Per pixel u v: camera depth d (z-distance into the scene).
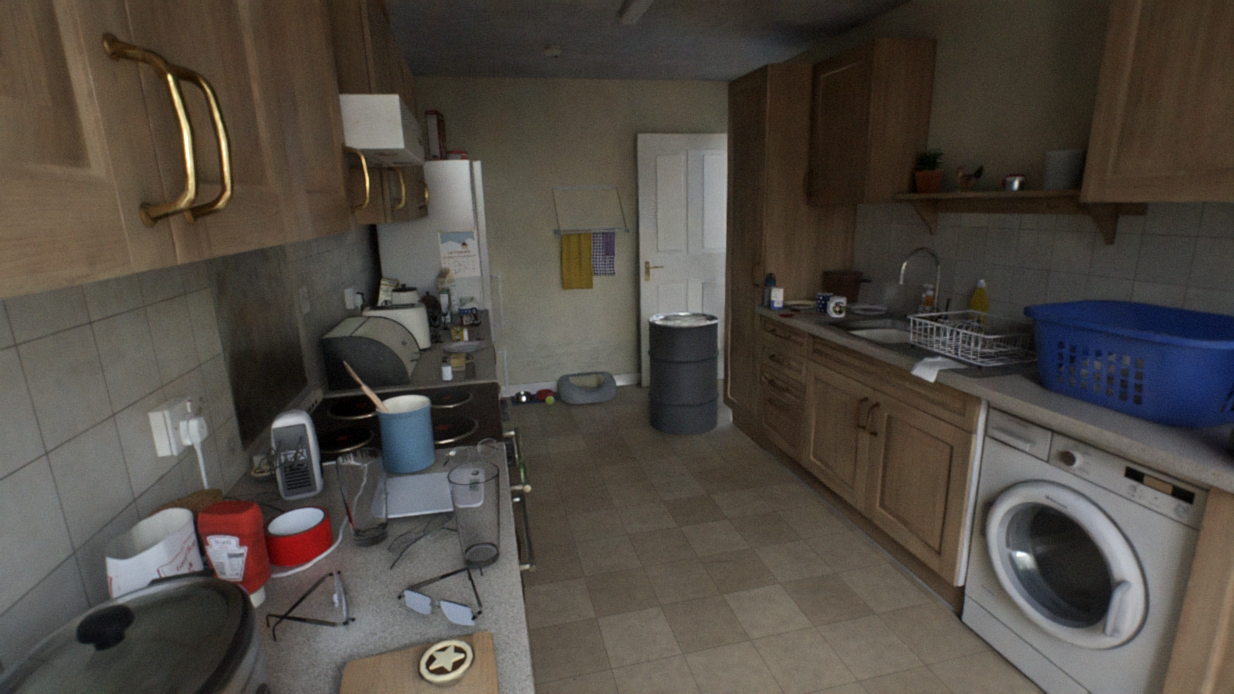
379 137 1.278
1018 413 1.757
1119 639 1.494
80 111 0.417
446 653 0.734
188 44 0.580
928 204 2.677
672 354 3.677
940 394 2.021
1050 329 1.684
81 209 0.399
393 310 2.374
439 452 1.437
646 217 4.440
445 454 1.424
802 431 2.939
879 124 2.651
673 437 3.754
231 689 0.565
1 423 0.705
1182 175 1.490
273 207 0.777
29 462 0.742
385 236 3.219
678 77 4.319
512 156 4.267
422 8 2.653
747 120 3.247
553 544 2.615
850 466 2.567
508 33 3.080
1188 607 1.330
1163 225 1.818
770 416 3.268
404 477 1.269
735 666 1.902
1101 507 1.544
